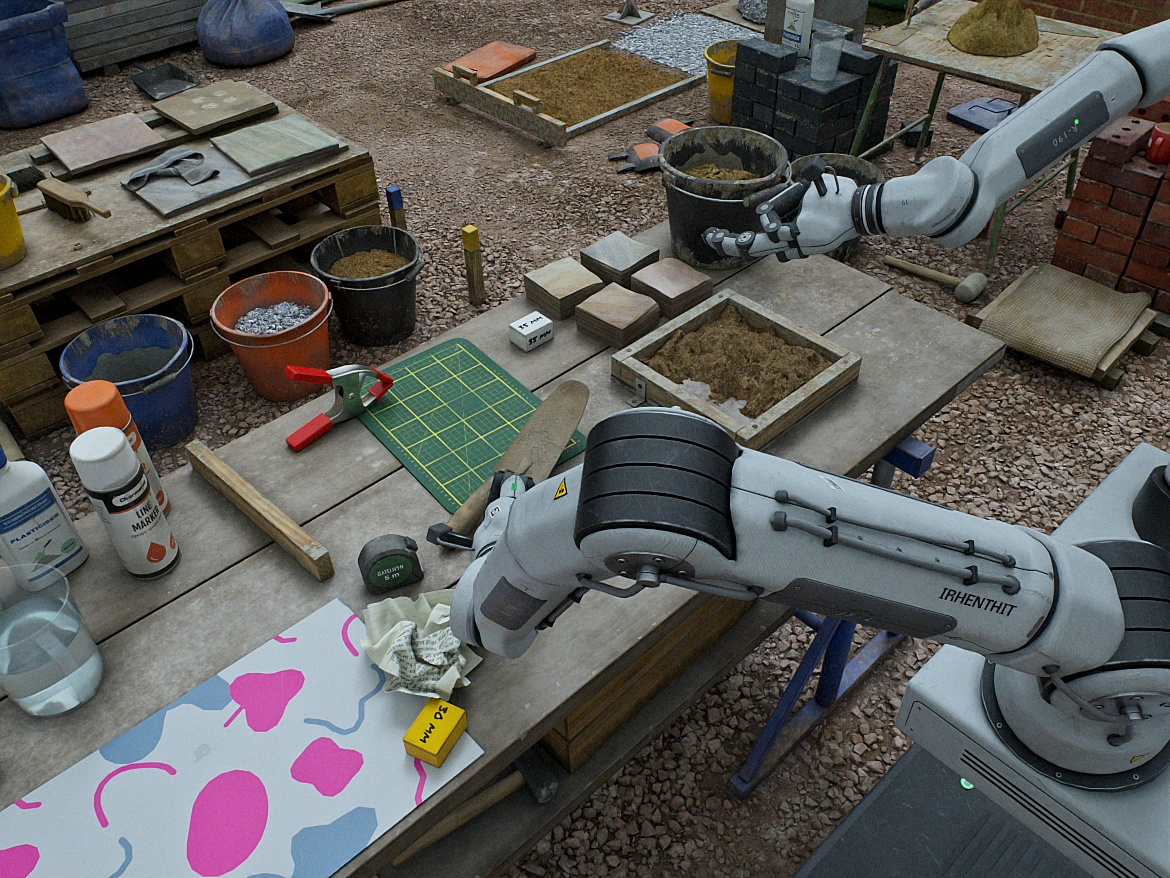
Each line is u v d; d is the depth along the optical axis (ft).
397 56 15.613
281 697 3.608
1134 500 3.607
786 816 5.919
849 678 6.521
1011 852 4.844
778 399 4.643
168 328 8.596
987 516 7.762
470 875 4.778
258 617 3.902
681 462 1.927
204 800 3.307
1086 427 8.524
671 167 5.444
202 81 14.978
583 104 13.714
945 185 3.461
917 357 5.106
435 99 14.218
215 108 10.113
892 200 3.590
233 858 3.153
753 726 6.395
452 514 4.313
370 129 13.512
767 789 6.050
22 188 9.138
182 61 15.656
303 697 3.606
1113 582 2.307
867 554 2.042
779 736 6.205
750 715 6.451
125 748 3.461
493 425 4.749
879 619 2.152
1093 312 9.209
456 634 3.019
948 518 2.183
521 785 5.067
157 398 8.157
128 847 3.188
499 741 3.463
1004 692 2.811
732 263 5.764
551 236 11.220
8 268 8.085
